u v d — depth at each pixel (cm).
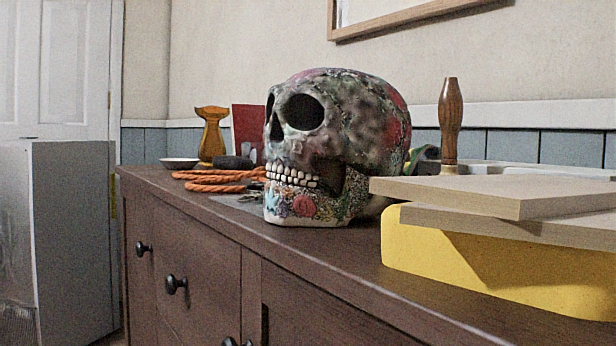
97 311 196.8
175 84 242.7
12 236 168.1
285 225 51.0
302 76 51.1
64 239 178.4
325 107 47.9
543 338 23.0
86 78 234.3
